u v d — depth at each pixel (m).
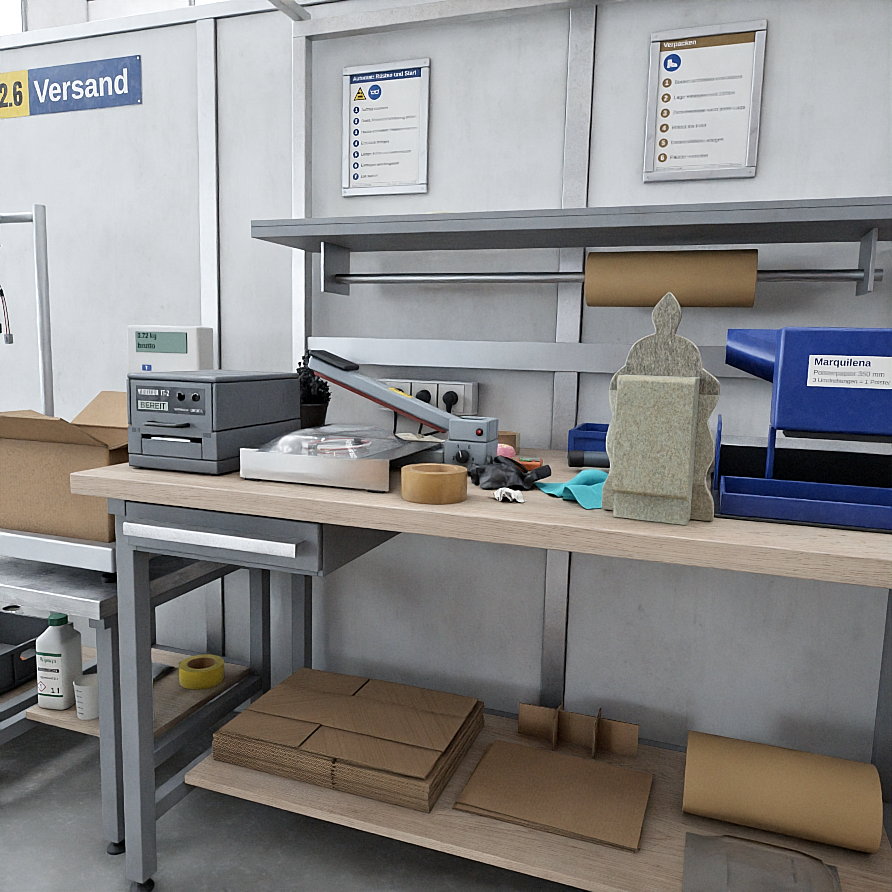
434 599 2.090
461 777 1.665
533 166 1.864
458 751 1.718
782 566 0.994
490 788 1.606
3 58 2.395
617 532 1.064
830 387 1.201
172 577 1.724
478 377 1.974
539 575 1.978
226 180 2.167
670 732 1.906
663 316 1.124
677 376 1.125
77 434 1.549
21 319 2.492
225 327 2.224
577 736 1.811
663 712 1.906
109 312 2.364
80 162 2.337
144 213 2.277
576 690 1.979
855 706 1.751
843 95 1.622
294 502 1.241
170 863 1.656
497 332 1.943
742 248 1.723
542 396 1.921
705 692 1.865
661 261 1.587
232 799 1.892
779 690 1.804
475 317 1.958
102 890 1.570
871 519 1.088
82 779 1.962
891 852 1.450
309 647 2.149
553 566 1.952
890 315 1.638
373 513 1.193
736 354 1.388
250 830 1.774
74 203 2.363
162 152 2.230
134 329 2.048
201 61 2.139
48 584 1.617
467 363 1.913
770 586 1.785
